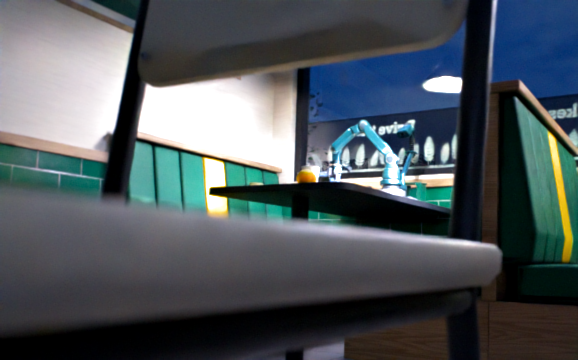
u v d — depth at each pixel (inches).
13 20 92.15
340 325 8.80
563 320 66.92
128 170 22.20
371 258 7.65
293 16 20.29
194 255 4.72
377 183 133.32
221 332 6.43
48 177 96.56
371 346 78.47
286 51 19.77
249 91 142.42
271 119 149.95
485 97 16.04
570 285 66.80
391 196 97.53
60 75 99.00
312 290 6.59
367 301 9.78
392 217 129.70
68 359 4.77
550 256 78.25
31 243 3.49
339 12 19.40
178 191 115.24
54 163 97.52
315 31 19.56
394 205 107.49
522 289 69.38
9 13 91.61
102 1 106.25
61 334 4.81
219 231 4.99
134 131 22.47
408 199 103.63
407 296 11.34
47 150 96.07
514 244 70.50
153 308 4.57
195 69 21.49
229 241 5.11
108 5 107.35
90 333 5.03
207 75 21.04
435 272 9.88
